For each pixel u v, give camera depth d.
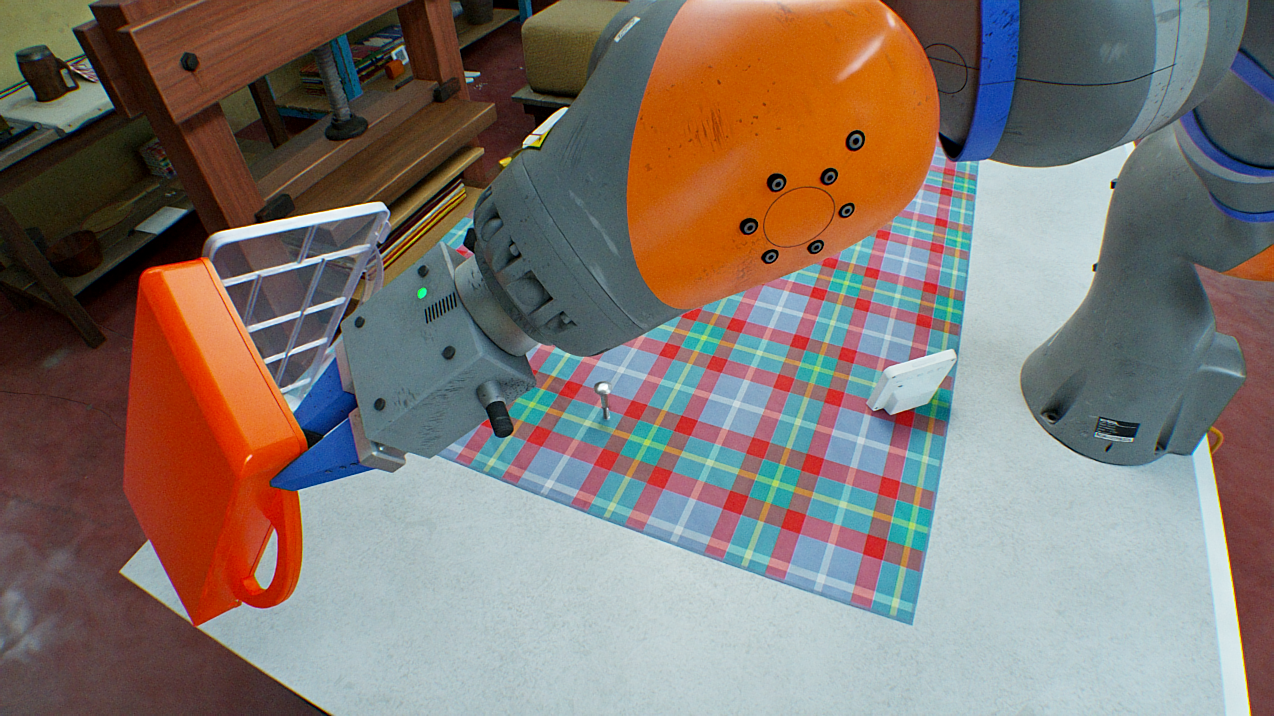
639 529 0.801
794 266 0.288
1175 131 0.524
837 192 0.252
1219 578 0.710
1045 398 0.876
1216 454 1.761
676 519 0.809
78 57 2.397
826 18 0.228
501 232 0.272
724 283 0.283
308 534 0.804
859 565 0.755
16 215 2.408
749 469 0.856
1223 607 0.685
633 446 0.888
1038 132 0.292
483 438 0.905
